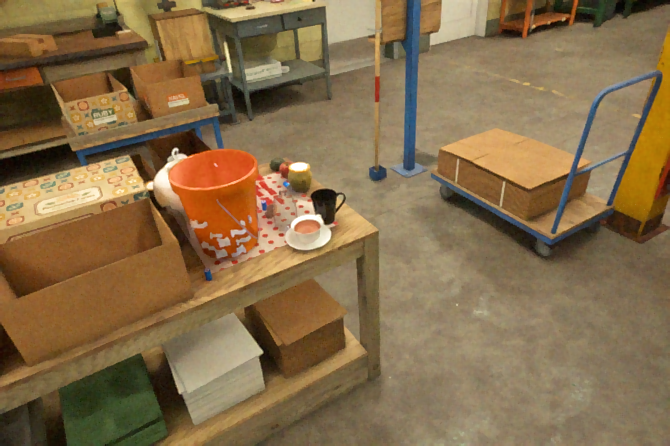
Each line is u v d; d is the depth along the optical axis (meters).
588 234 2.727
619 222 2.729
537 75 5.048
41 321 1.163
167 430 1.615
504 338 2.135
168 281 1.307
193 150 3.135
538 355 2.048
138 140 2.486
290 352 1.752
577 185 2.657
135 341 1.300
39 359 1.204
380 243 2.776
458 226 2.870
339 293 2.443
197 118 2.577
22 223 1.376
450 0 6.141
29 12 3.867
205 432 1.643
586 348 2.065
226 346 1.693
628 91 4.495
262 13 4.078
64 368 1.226
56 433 1.681
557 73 5.056
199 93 2.566
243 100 4.991
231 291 1.388
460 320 2.239
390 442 1.762
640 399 1.853
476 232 2.808
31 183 1.581
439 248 2.703
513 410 1.841
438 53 5.988
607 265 2.499
